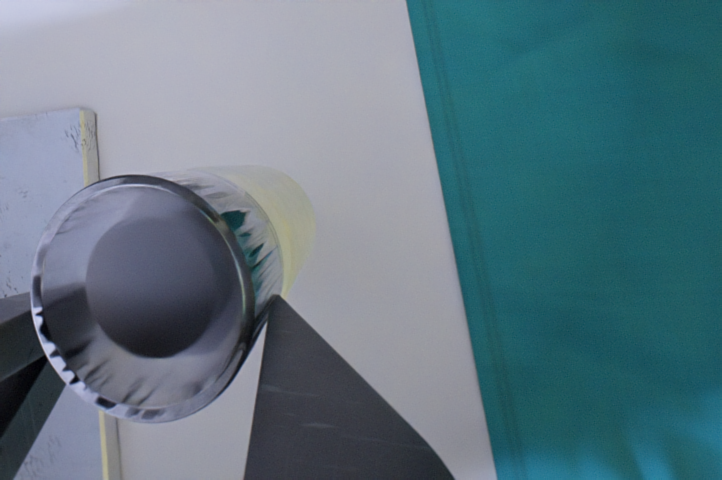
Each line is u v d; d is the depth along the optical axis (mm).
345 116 267
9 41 338
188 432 268
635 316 219
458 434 233
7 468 104
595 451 217
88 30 321
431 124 254
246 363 265
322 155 268
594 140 233
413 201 252
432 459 60
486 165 244
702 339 212
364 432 66
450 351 238
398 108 260
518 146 241
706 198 218
